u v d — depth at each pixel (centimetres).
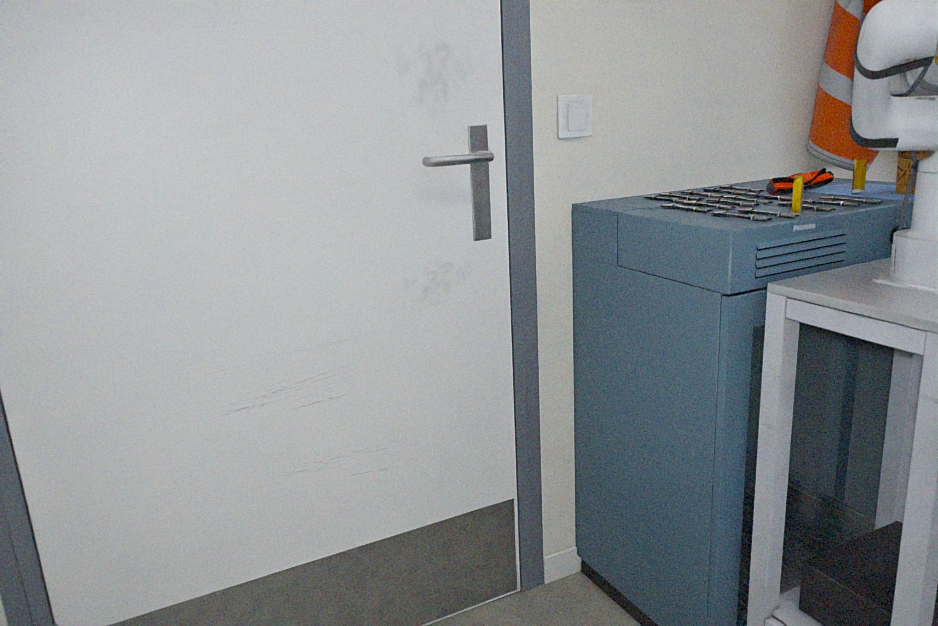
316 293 140.6
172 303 129.4
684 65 168.2
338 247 140.5
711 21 168.8
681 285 135.7
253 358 138.0
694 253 131.4
